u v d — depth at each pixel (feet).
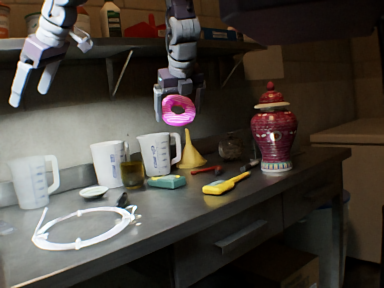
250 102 6.351
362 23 1.907
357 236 6.840
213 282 4.798
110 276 4.456
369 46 9.101
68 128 4.051
